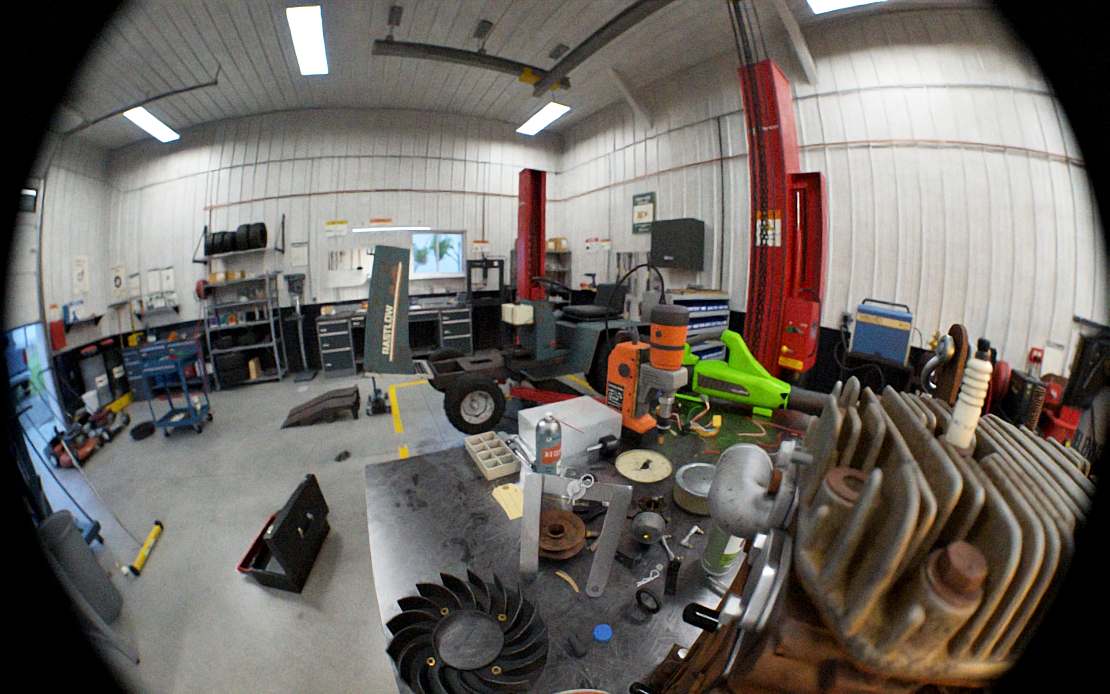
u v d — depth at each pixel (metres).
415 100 3.819
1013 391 0.642
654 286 4.255
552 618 0.392
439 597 0.409
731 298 3.258
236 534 1.085
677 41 2.457
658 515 0.540
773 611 0.076
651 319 0.852
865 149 1.643
